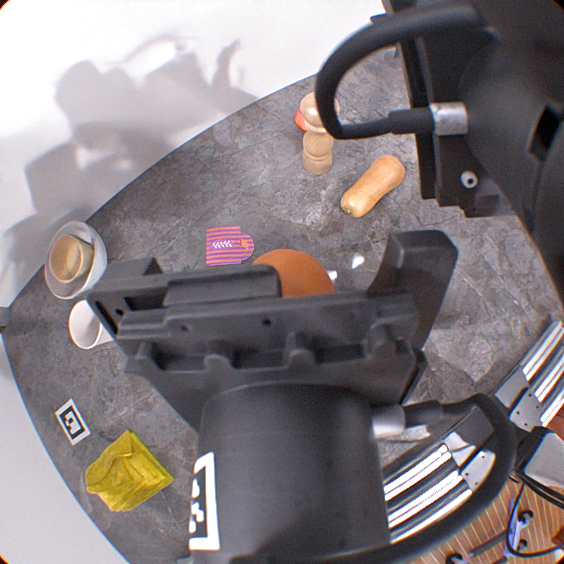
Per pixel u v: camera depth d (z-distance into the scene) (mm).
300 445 59
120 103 344
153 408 448
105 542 390
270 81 490
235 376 70
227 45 357
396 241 77
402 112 75
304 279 166
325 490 51
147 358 65
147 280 74
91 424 452
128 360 73
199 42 324
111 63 269
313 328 66
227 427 67
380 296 72
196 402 81
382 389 78
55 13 140
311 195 482
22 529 224
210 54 358
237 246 475
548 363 392
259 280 71
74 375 470
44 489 362
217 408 74
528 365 374
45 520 298
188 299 69
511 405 361
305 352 63
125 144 426
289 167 493
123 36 241
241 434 63
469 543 1025
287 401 68
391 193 471
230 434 64
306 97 334
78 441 447
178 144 514
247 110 523
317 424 64
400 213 465
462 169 88
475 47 53
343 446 61
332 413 67
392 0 53
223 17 298
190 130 499
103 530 408
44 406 465
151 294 74
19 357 489
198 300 68
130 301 78
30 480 343
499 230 444
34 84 207
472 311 429
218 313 62
